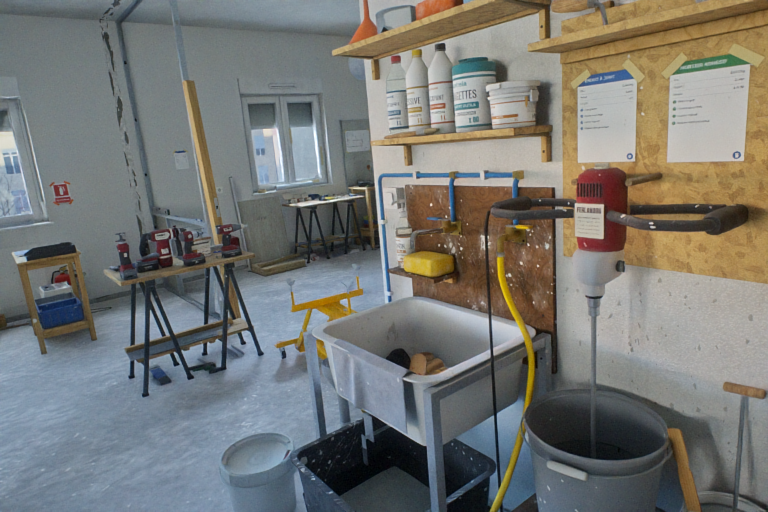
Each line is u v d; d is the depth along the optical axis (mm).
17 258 4203
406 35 1561
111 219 5624
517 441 1407
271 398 3115
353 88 7342
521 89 1314
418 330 1921
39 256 4086
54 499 2338
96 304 5566
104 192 5551
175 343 3386
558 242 1455
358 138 7418
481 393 1426
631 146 1204
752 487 1180
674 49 1093
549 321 1512
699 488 1277
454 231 1742
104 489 2379
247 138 6549
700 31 1030
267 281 5921
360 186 7267
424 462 1787
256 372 3501
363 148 7492
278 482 2020
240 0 5062
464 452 1619
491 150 1577
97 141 5453
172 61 5815
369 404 1450
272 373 3464
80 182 5402
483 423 1853
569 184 1352
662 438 1214
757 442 1152
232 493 2024
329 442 1746
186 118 5982
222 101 6216
